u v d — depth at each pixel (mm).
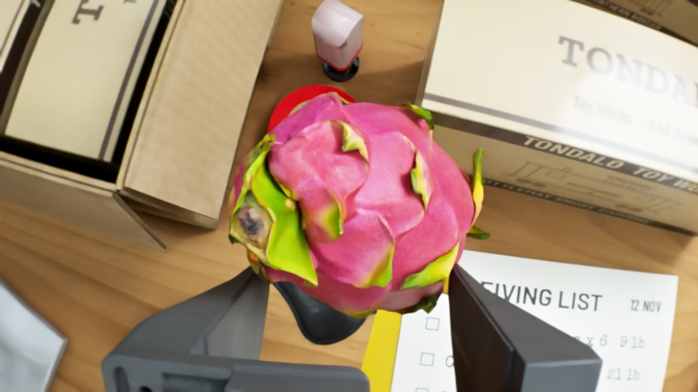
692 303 353
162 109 221
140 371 102
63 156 290
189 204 254
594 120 250
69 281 355
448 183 167
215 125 266
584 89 254
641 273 356
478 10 262
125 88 268
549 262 358
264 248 123
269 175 133
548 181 320
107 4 278
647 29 261
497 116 250
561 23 261
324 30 315
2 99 276
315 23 315
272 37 387
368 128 150
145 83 280
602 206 346
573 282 356
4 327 334
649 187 276
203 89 249
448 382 342
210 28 244
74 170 367
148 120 213
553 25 261
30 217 364
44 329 335
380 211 142
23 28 279
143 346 107
